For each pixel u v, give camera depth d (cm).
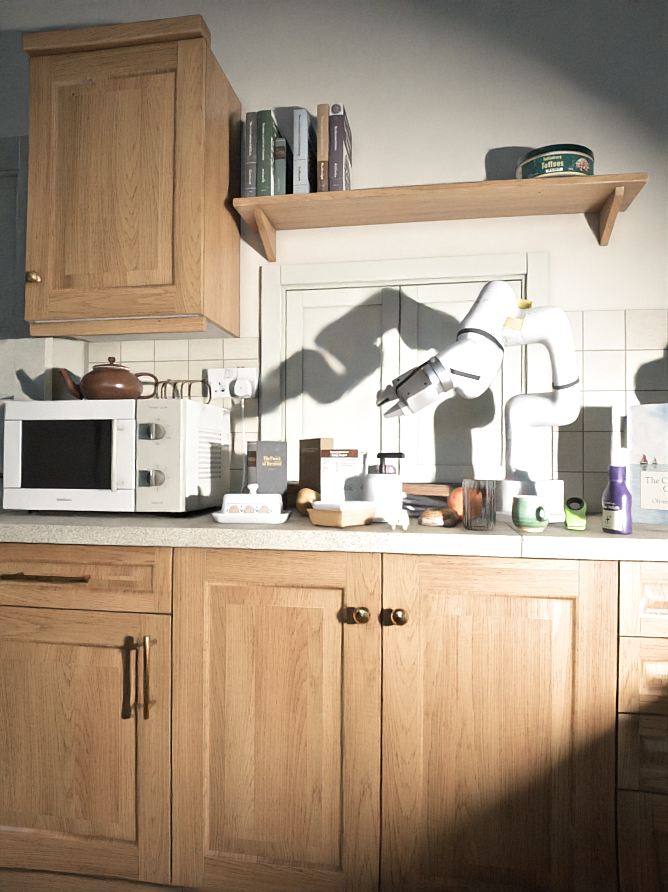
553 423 145.0
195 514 159.7
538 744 119.0
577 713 117.7
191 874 131.0
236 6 192.2
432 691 123.0
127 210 163.3
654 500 141.0
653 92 170.5
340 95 186.1
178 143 160.8
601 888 116.6
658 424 140.4
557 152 155.2
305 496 151.9
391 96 183.4
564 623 118.8
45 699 137.5
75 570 136.8
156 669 132.8
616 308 171.7
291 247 188.3
